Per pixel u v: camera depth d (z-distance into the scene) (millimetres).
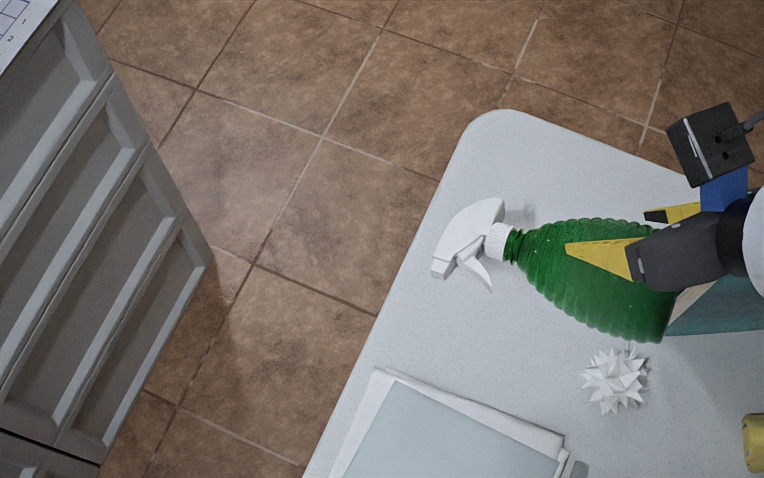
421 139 1723
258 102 1766
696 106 1756
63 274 1072
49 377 1165
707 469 725
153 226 1326
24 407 1110
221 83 1789
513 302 797
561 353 775
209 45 1833
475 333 784
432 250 820
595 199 841
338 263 1610
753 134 1726
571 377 765
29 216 941
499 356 775
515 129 877
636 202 840
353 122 1742
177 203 1349
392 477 719
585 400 756
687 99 1763
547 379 765
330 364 1528
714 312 703
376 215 1652
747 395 753
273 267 1608
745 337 778
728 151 452
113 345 1313
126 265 1283
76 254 1087
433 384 764
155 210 1310
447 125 1737
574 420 748
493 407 755
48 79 894
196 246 1504
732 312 705
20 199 910
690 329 757
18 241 961
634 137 1723
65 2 843
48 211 1003
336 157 1707
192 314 1570
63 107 945
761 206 406
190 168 1702
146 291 1397
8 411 1053
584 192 845
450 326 787
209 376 1519
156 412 1491
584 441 740
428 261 815
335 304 1576
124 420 1476
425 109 1754
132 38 1848
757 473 722
